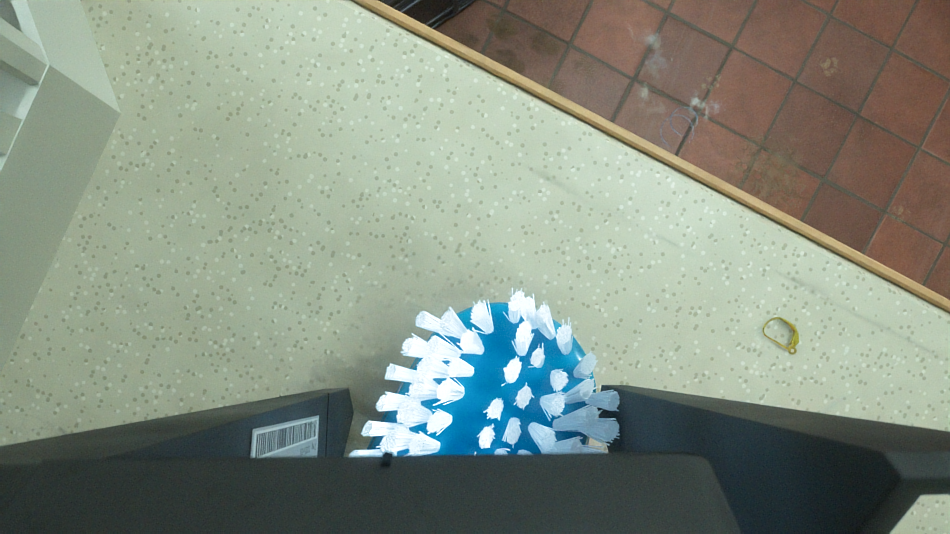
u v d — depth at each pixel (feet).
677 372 0.672
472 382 0.447
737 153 3.610
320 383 0.663
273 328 0.658
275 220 0.651
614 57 3.560
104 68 0.636
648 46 3.563
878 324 0.673
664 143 3.595
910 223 3.662
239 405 0.308
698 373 0.672
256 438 0.252
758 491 0.206
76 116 0.564
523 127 0.651
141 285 0.652
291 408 0.305
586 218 0.658
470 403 0.443
